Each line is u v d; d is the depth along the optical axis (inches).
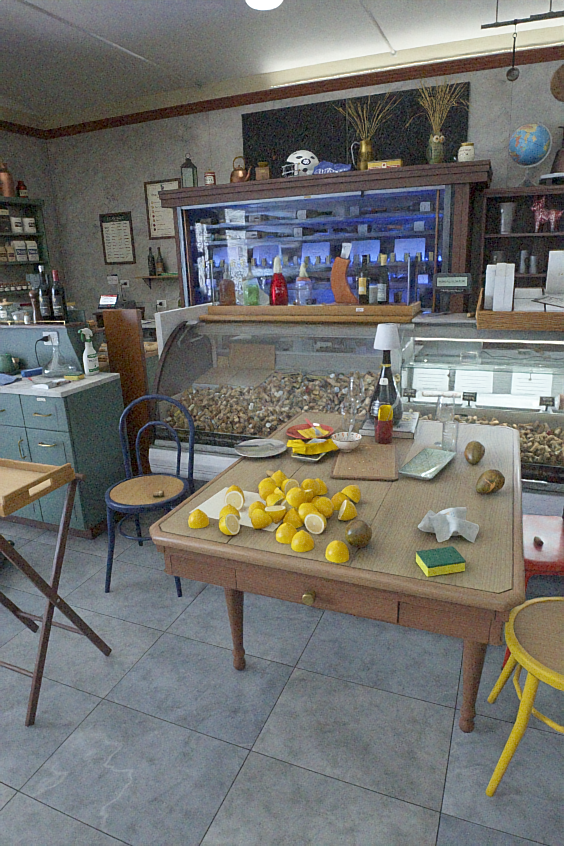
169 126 211.00
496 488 66.17
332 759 65.28
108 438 121.82
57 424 110.93
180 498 98.91
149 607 96.27
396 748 66.36
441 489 69.45
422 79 172.61
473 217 178.99
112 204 231.43
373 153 166.23
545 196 160.82
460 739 67.12
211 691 76.69
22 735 69.93
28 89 206.69
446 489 69.39
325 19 157.71
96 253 242.07
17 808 59.96
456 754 65.06
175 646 86.12
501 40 161.02
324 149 189.72
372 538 58.18
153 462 127.59
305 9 151.45
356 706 73.10
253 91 194.53
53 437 112.52
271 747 67.32
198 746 67.76
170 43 171.85
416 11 152.26
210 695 75.97
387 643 84.97
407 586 50.02
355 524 54.97
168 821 58.29
